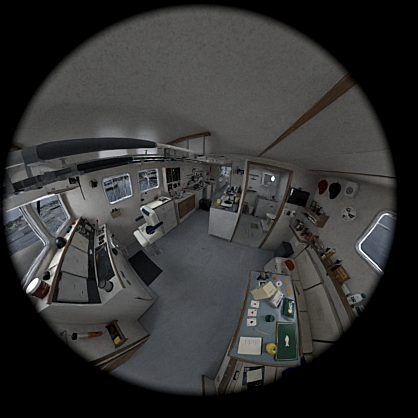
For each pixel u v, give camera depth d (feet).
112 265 1.188
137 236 3.351
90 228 1.770
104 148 0.273
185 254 4.981
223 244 5.812
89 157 0.759
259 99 0.272
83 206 1.648
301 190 2.140
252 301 0.894
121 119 0.417
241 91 0.254
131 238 4.947
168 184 7.512
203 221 8.840
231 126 0.991
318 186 1.376
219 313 1.346
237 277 3.112
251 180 8.981
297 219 2.654
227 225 5.651
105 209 3.025
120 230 4.072
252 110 0.463
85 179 1.613
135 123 0.629
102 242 1.755
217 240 6.265
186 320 1.050
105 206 3.018
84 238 1.043
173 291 2.423
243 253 4.723
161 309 1.360
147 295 1.668
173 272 3.565
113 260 1.388
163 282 2.821
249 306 0.783
